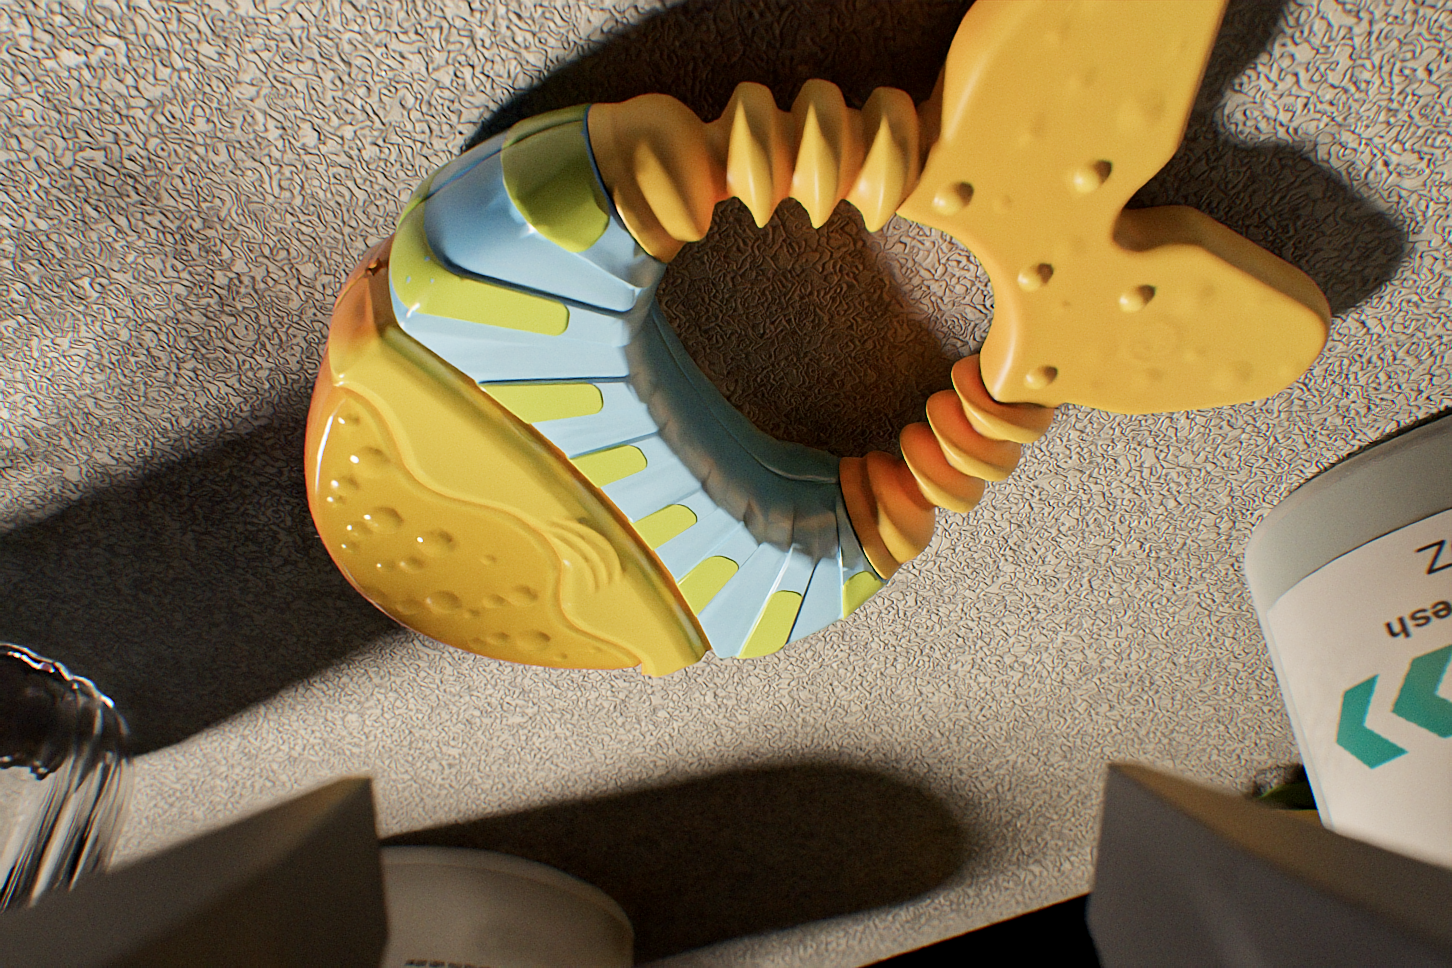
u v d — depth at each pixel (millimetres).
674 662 174
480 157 128
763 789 254
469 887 269
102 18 129
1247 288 139
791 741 239
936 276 151
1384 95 131
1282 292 140
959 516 186
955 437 154
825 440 174
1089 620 206
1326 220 144
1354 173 139
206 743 245
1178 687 220
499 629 167
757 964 334
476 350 131
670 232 126
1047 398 150
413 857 273
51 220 149
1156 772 62
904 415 170
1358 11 124
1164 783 60
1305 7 124
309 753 247
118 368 167
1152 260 135
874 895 293
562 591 162
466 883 270
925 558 194
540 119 127
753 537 155
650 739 240
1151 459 175
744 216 145
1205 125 135
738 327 159
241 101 136
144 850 285
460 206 125
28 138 140
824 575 162
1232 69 130
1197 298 139
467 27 128
